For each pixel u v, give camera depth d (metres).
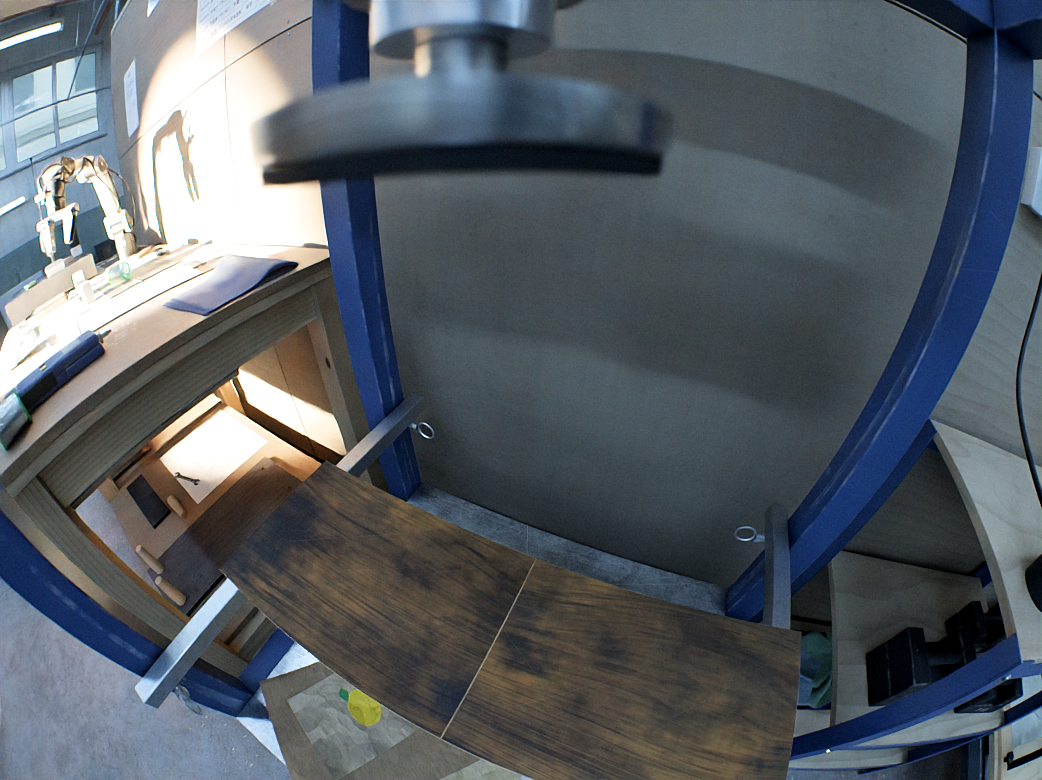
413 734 0.356
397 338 0.717
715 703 0.237
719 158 0.350
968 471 0.264
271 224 0.694
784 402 0.472
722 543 0.667
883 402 0.269
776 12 0.219
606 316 0.523
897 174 0.254
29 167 1.005
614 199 0.430
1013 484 0.231
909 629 0.295
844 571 0.495
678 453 0.597
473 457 0.821
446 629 0.301
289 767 0.278
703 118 0.332
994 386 0.280
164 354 0.362
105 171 0.598
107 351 0.343
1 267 1.060
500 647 0.290
